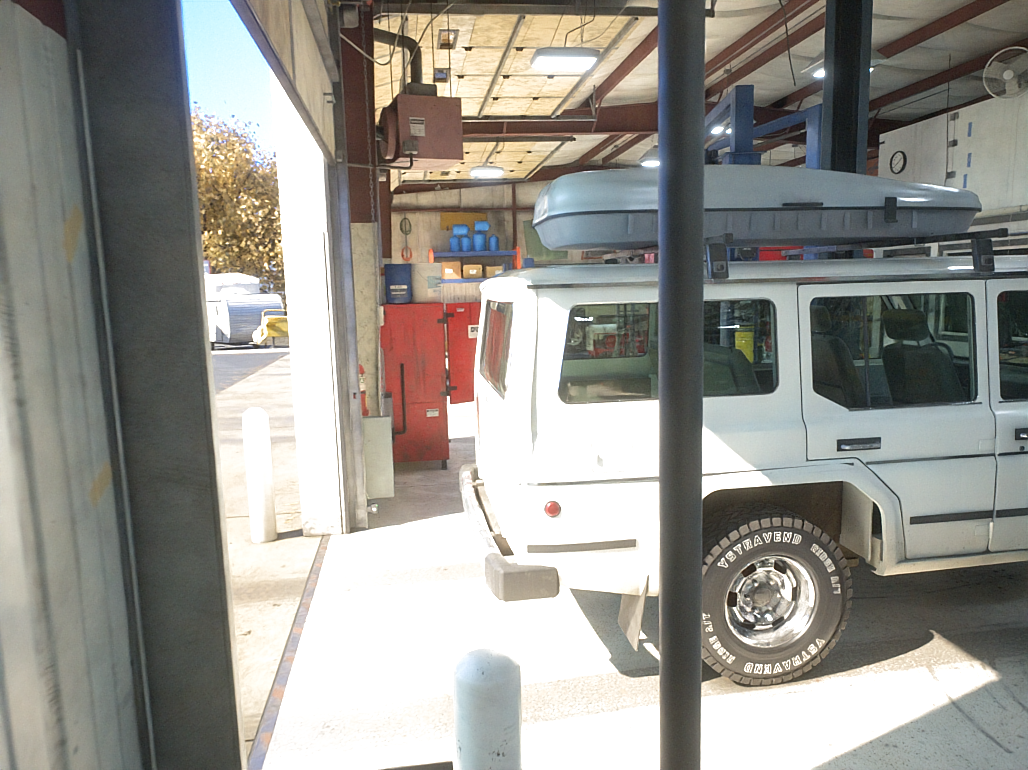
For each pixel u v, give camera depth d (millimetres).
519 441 2812
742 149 6822
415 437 6821
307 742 2794
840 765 2578
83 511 1098
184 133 1201
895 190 3252
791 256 4522
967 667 3197
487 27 7854
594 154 18800
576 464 2806
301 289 4906
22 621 919
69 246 1100
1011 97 9064
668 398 1143
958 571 4230
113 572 1197
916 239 3427
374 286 6139
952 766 2557
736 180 3123
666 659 1204
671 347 1128
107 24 1160
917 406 3032
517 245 20590
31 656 937
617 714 2920
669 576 1179
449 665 3334
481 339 4134
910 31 10002
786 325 2951
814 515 3293
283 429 9178
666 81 1082
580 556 2848
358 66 5889
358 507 5255
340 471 5109
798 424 2944
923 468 3015
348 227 4986
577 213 3097
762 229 3191
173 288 1228
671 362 1131
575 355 15675
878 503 2979
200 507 1283
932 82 11963
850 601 3092
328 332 4970
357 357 5077
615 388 4480
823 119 5224
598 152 18418
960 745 2669
